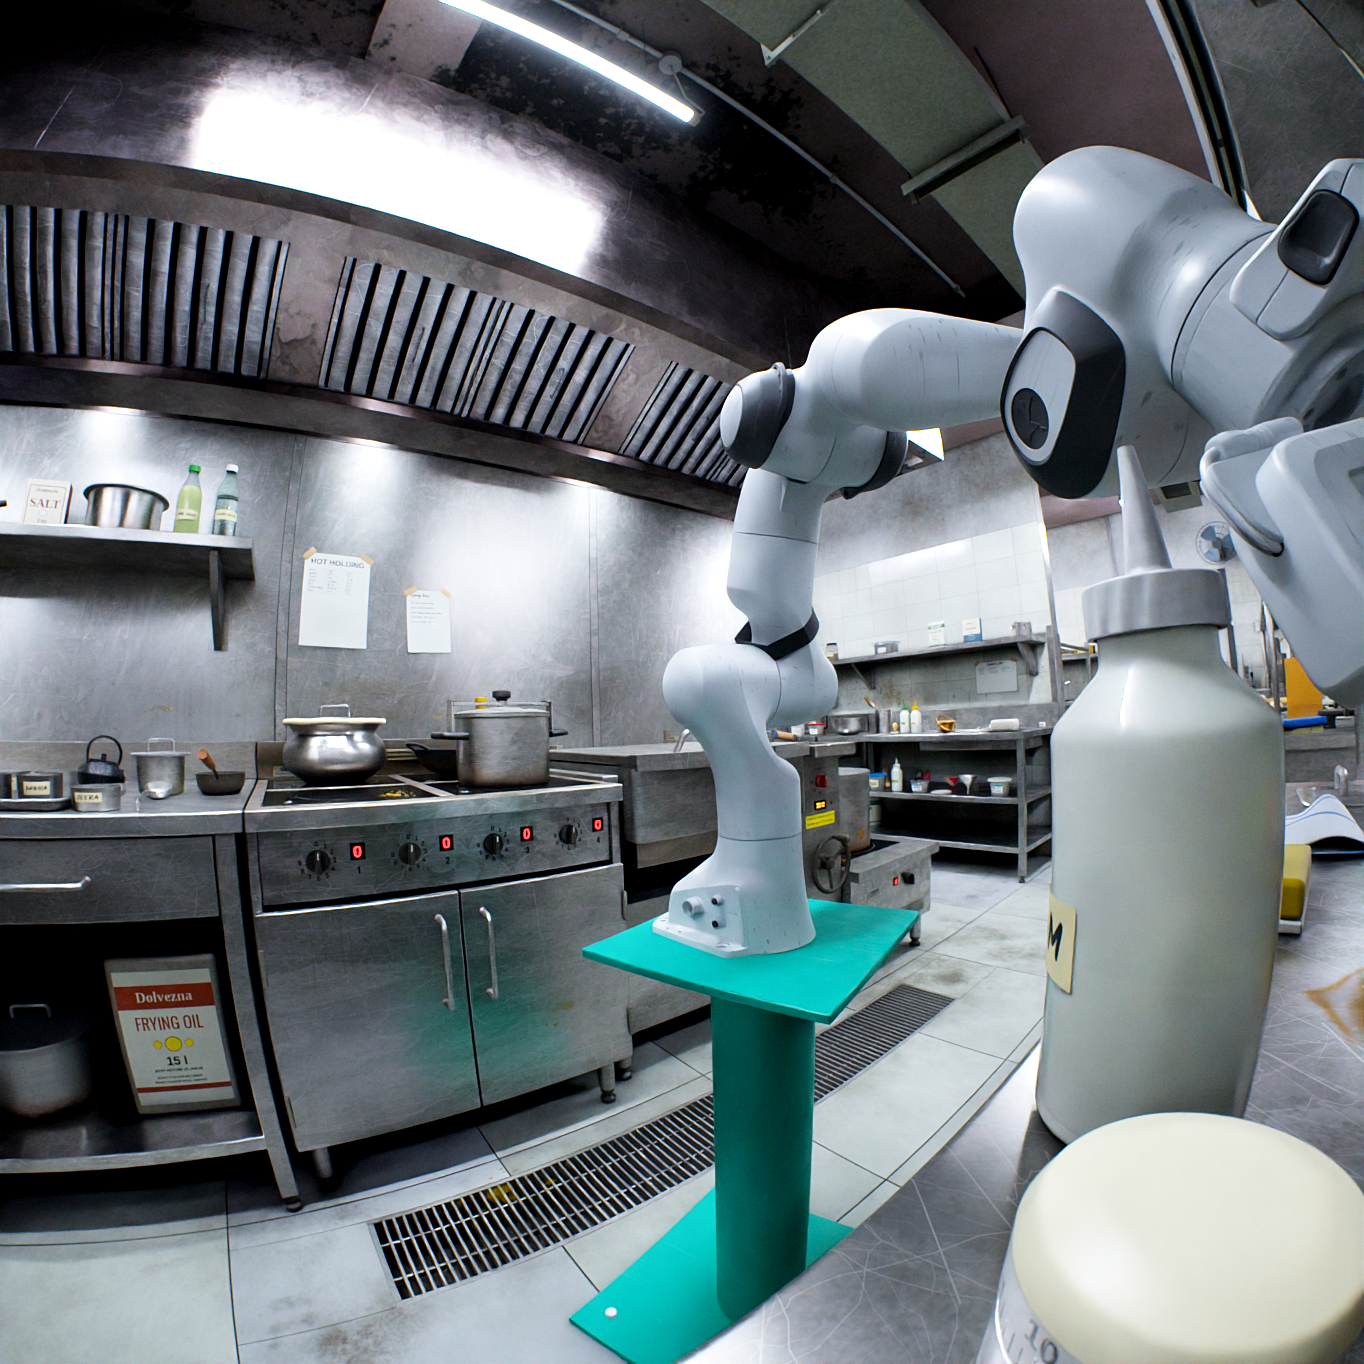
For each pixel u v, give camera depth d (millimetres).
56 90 492
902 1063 1386
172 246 1070
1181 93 1016
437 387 1833
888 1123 1137
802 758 1792
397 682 1790
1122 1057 118
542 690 2106
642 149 1575
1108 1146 69
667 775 1471
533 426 2073
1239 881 108
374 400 1727
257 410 1598
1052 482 270
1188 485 3285
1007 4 922
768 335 1660
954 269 2114
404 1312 613
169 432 1375
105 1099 753
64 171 580
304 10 870
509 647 2041
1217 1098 102
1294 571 112
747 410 564
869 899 1968
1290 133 266
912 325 399
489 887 1138
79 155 565
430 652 1865
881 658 4099
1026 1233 61
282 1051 845
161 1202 697
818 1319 88
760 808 700
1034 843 2966
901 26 843
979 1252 99
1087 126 1269
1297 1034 139
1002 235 1479
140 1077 762
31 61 433
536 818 1252
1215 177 360
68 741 1170
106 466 1257
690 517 2615
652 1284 717
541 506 2162
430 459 1905
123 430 1285
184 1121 774
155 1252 571
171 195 957
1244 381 144
